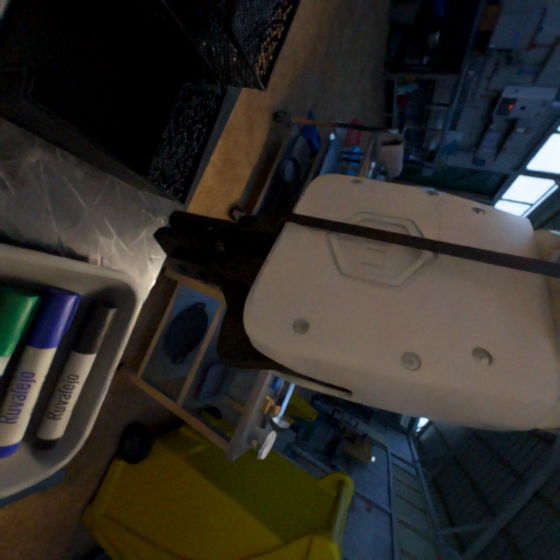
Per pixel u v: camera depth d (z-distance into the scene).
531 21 2.565
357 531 3.450
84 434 0.257
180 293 1.343
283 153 1.721
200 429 1.132
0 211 0.172
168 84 0.236
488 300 0.086
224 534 1.269
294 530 1.319
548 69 3.069
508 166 4.571
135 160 0.233
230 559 1.232
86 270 0.209
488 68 3.302
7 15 0.146
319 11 1.824
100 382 0.257
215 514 1.306
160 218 0.275
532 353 0.078
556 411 0.090
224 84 0.215
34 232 0.190
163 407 1.799
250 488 1.490
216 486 1.355
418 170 5.786
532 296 0.087
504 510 3.771
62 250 0.209
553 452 3.699
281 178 1.772
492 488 4.549
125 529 1.402
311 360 0.086
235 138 1.544
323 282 0.096
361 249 0.104
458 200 0.118
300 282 0.097
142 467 1.490
